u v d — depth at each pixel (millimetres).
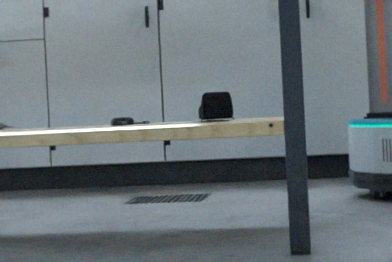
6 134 1985
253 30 3773
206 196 3280
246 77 3781
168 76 3816
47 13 3862
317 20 3744
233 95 3788
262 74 3773
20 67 3883
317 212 2641
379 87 2952
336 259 1839
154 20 3816
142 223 2589
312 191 3272
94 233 2423
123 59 3834
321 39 3744
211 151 3804
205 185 3750
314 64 3749
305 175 1912
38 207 3183
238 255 1951
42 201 3399
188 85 3808
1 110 3897
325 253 1919
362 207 2707
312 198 3034
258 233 2271
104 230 2475
